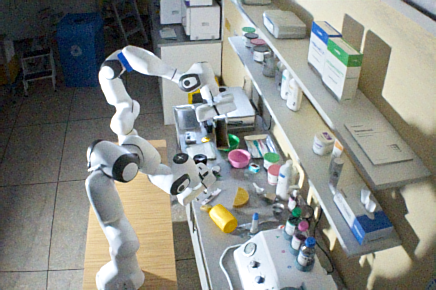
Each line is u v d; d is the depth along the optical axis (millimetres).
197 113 2014
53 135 4104
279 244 1702
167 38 3880
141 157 1478
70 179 3561
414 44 1120
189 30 3761
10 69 4610
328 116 1335
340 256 1779
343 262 1749
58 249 2906
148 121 4340
